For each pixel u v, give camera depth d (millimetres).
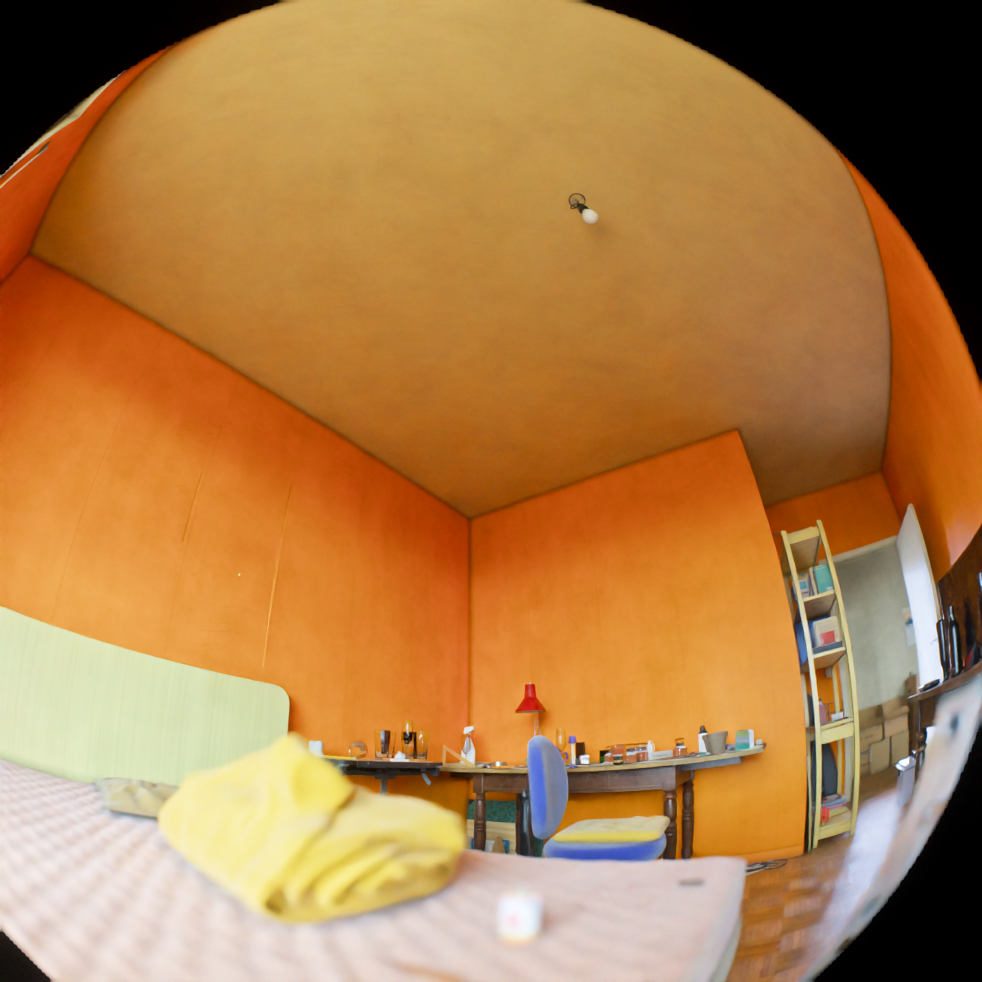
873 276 1259
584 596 3100
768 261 1515
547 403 2681
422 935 523
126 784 1095
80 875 445
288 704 2095
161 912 433
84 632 1515
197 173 1295
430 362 2421
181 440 2080
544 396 2627
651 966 338
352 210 1580
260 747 1914
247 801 710
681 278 1755
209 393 2263
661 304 1921
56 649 1347
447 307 2075
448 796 2939
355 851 580
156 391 2001
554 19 635
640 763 1893
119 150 1036
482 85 1030
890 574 3505
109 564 1672
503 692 3244
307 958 406
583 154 1273
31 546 1393
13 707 1136
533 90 1027
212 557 2095
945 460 1336
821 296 1573
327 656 2497
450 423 2894
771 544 2347
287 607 2375
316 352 2346
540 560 3432
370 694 2666
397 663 2911
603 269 1793
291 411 2719
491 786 2406
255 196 1464
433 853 663
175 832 738
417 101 1110
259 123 1133
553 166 1349
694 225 1469
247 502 2329
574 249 1715
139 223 1455
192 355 2209
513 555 3607
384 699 2741
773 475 3134
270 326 2159
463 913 627
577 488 3426
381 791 2400
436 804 2828
